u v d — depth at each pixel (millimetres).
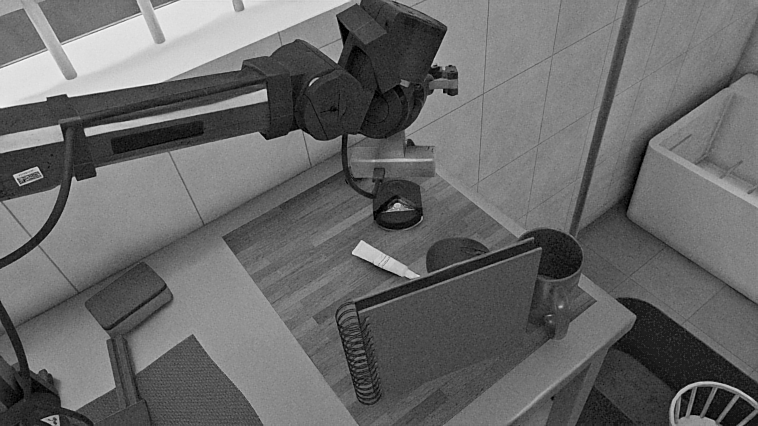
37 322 777
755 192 1883
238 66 756
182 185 811
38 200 695
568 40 1194
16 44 2258
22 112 347
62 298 798
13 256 330
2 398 430
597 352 678
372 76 460
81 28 2368
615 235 1852
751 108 1777
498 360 675
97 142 354
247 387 683
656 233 1816
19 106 352
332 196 890
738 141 1866
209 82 409
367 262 794
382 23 448
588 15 1185
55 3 2258
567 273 711
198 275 808
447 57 996
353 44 474
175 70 719
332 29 813
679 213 1697
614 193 1875
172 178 794
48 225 327
